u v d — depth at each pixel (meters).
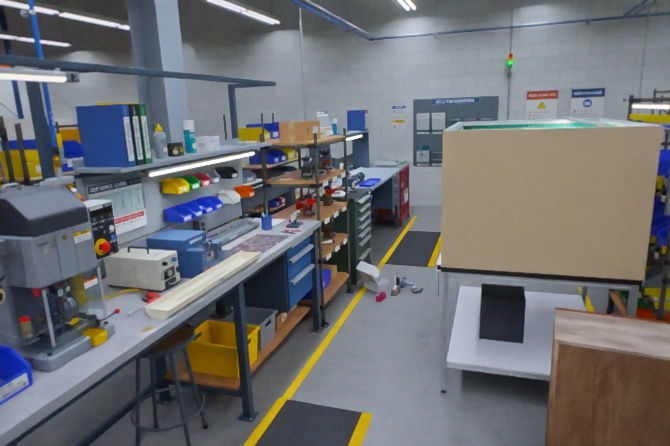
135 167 2.266
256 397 2.989
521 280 2.642
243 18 8.878
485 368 2.828
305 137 3.691
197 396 2.641
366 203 5.080
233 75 9.125
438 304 4.279
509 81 7.572
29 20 10.496
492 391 2.954
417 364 3.297
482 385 3.022
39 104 2.087
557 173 2.442
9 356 1.540
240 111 9.254
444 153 2.600
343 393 2.995
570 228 2.483
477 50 7.639
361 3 8.129
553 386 2.064
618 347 1.931
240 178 3.768
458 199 2.633
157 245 2.501
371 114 8.435
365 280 4.732
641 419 1.942
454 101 7.921
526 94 7.546
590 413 2.023
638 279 2.436
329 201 4.262
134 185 2.642
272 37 8.698
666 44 6.820
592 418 2.024
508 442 2.505
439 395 2.935
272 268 3.311
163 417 2.826
